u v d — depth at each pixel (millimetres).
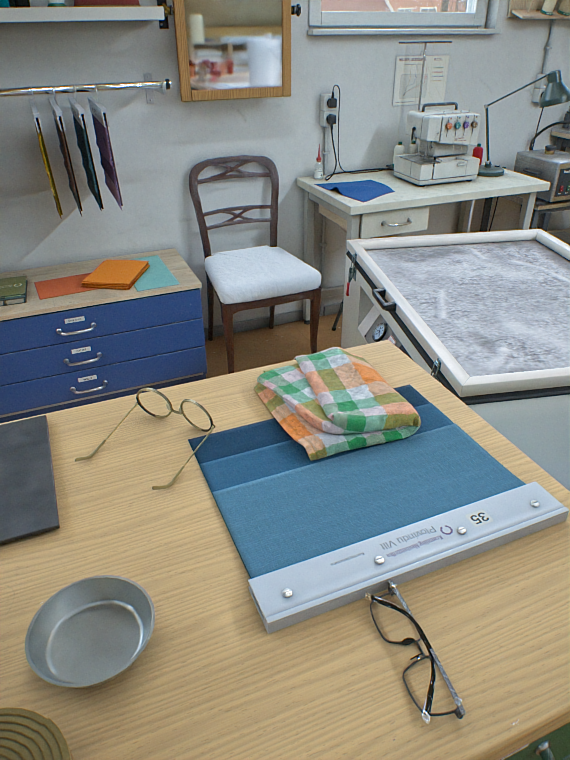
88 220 2478
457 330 1564
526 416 1355
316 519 682
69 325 2200
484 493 713
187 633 560
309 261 2924
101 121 1950
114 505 708
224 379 954
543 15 2732
